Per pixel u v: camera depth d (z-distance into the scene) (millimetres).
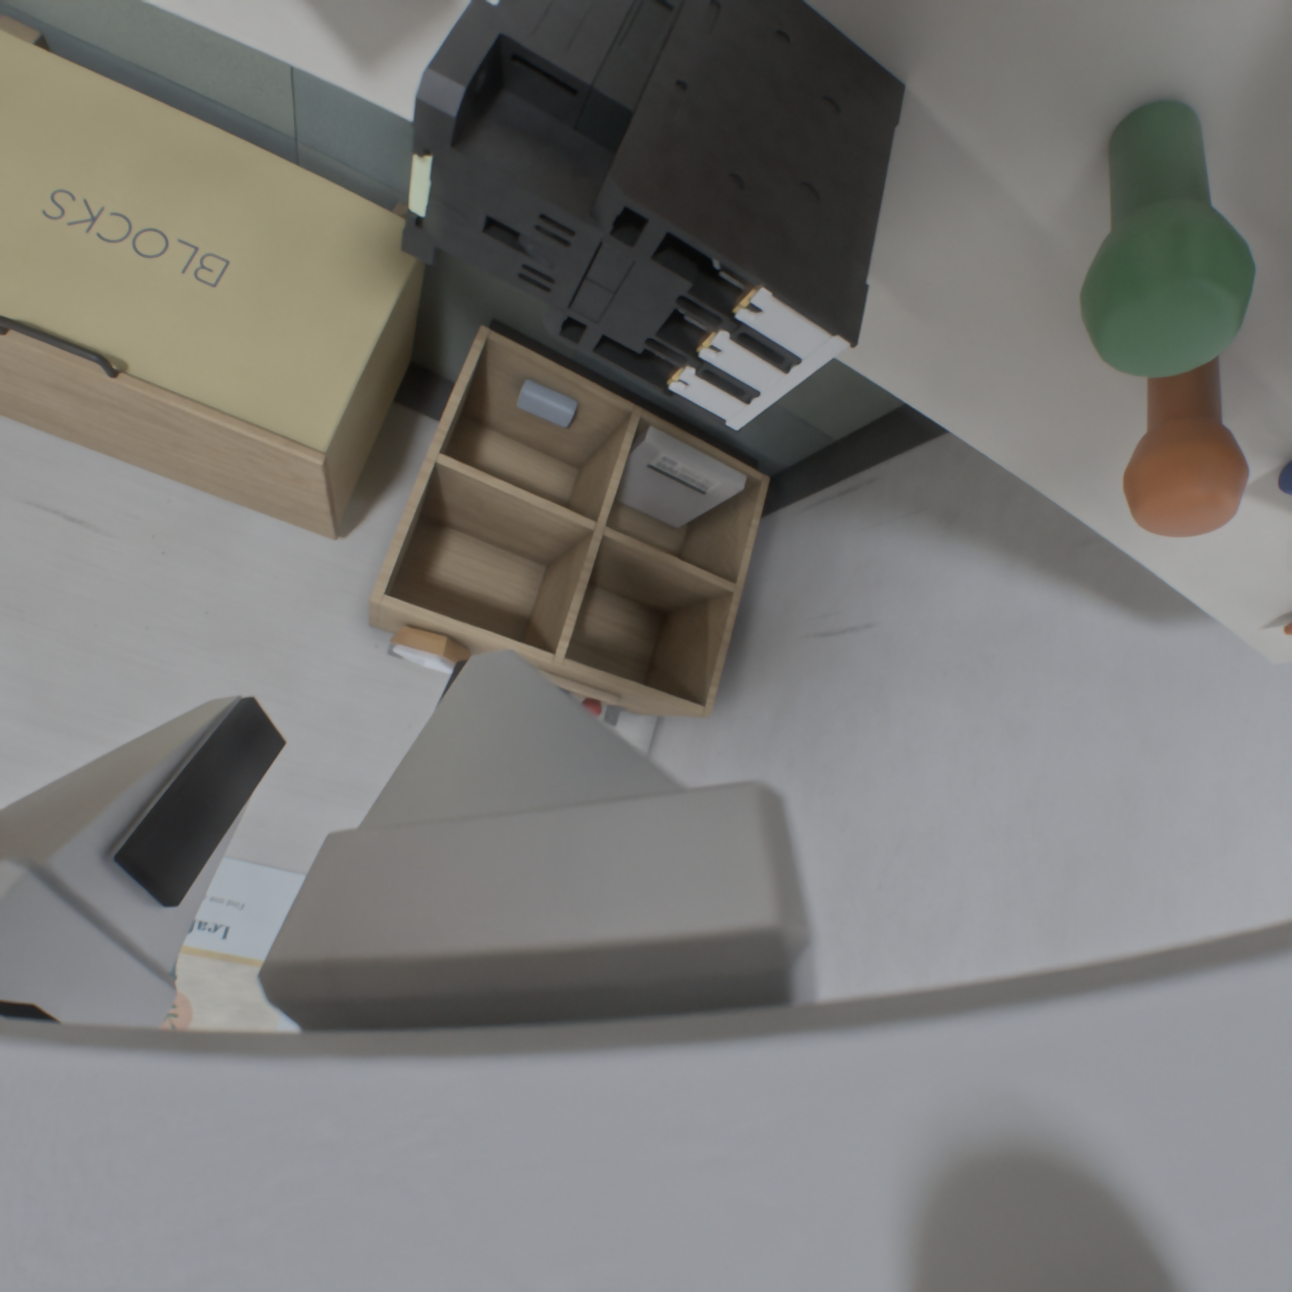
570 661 969
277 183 717
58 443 917
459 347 1101
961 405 236
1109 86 118
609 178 96
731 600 1111
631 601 1346
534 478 1272
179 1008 927
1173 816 449
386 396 1017
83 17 581
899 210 166
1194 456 152
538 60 93
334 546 1103
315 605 1082
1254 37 99
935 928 605
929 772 681
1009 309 187
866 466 975
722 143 106
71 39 610
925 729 707
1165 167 111
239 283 692
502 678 59
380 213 773
